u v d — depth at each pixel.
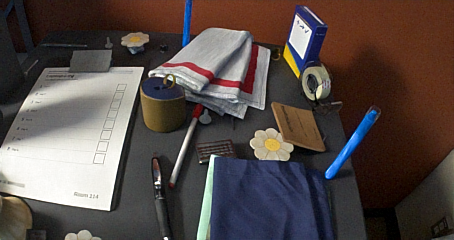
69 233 0.251
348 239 0.306
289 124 0.403
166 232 0.282
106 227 0.286
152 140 0.382
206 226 0.300
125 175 0.338
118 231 0.286
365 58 0.678
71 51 0.512
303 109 0.450
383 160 1.017
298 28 0.485
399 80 0.719
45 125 0.370
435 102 0.766
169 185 0.329
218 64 0.456
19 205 0.266
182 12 0.619
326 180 0.366
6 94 0.392
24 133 0.353
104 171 0.333
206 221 0.304
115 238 0.279
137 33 0.530
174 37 0.572
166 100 0.350
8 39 0.357
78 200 0.299
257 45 0.551
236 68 0.473
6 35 0.349
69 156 0.340
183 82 0.417
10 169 0.306
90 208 0.296
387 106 0.800
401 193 1.236
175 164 0.352
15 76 0.404
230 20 0.631
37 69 0.464
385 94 0.764
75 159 0.338
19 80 0.418
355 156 1.000
